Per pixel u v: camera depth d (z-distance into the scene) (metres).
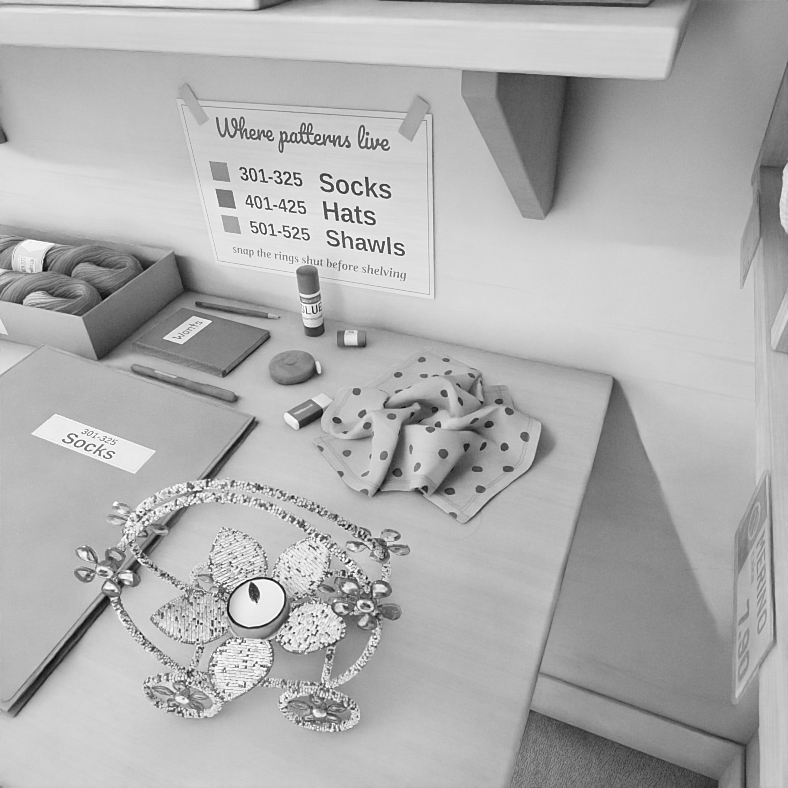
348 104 0.646
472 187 0.646
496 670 0.443
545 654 1.070
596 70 0.299
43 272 0.785
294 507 0.565
